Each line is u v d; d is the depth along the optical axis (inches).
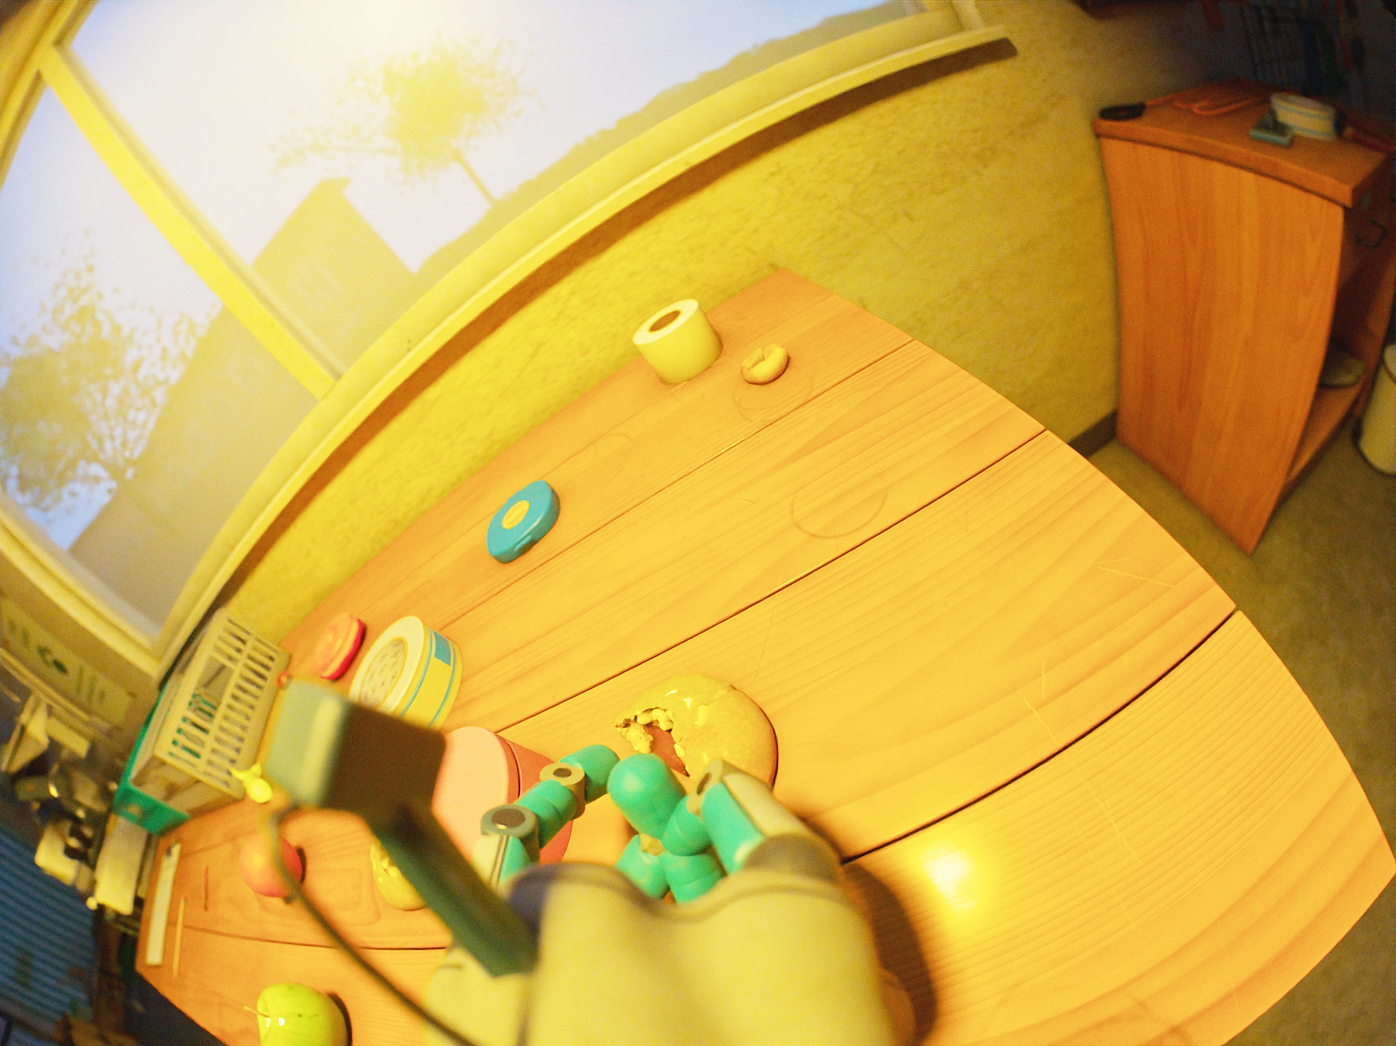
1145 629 6.37
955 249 25.21
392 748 2.42
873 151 21.11
